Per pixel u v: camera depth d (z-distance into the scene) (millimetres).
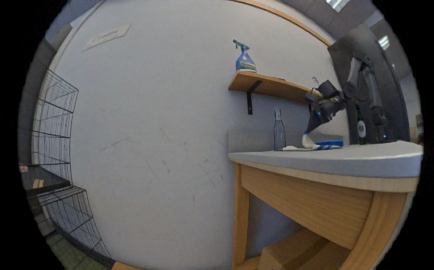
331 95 354
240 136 553
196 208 506
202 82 570
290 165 175
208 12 639
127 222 418
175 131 523
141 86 505
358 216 61
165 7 575
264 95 634
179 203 493
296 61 745
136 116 490
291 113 663
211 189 529
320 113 374
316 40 941
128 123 479
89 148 411
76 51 369
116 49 479
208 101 566
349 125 869
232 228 527
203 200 517
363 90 570
